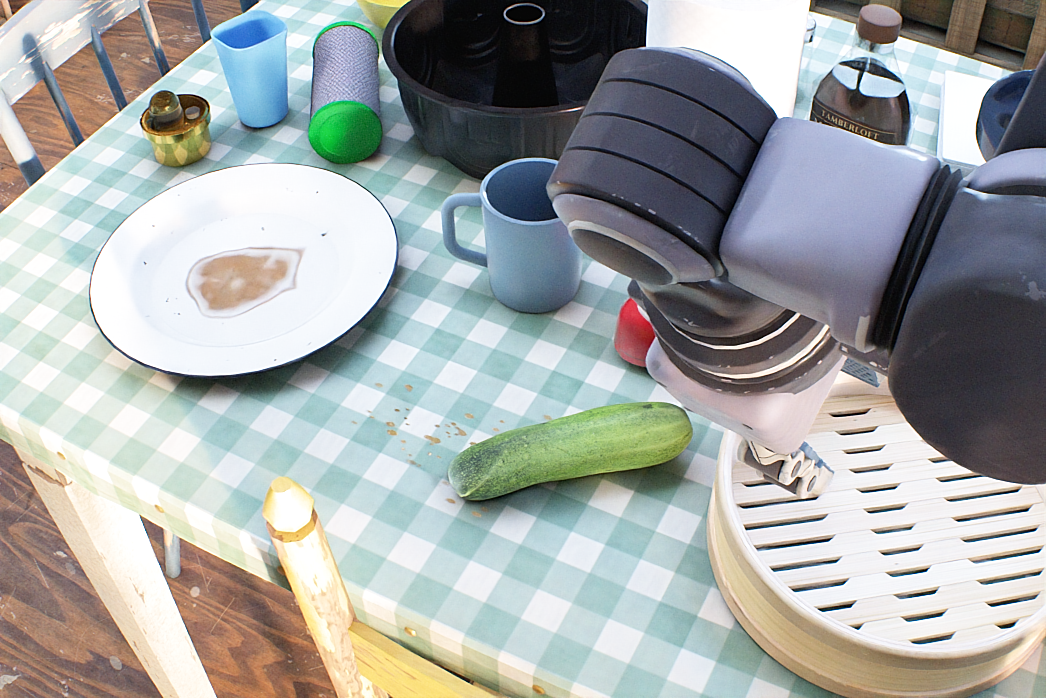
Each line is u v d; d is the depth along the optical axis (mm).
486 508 775
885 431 793
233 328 891
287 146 1064
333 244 958
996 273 221
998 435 245
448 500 779
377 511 774
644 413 769
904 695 653
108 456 806
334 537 759
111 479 810
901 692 655
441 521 768
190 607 1574
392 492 785
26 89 1072
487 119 948
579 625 711
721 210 271
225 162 1049
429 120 987
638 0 1058
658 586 730
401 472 797
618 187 265
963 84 1092
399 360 870
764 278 267
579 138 279
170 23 2712
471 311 906
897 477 765
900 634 679
